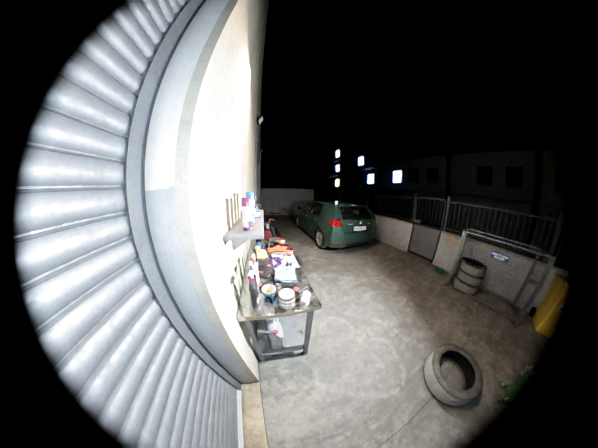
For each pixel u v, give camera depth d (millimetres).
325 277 2435
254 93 1438
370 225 3354
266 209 10277
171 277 324
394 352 799
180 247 317
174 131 233
